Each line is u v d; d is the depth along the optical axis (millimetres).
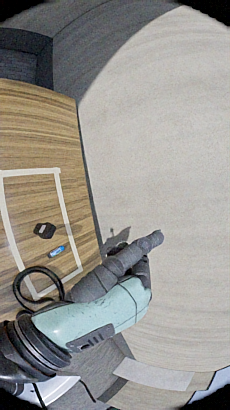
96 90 674
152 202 710
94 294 79
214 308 579
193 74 338
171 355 1050
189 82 376
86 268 744
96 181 895
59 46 649
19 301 360
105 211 923
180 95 437
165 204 669
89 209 816
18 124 438
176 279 736
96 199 940
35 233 477
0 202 394
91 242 805
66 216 669
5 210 411
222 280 536
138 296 82
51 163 607
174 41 253
